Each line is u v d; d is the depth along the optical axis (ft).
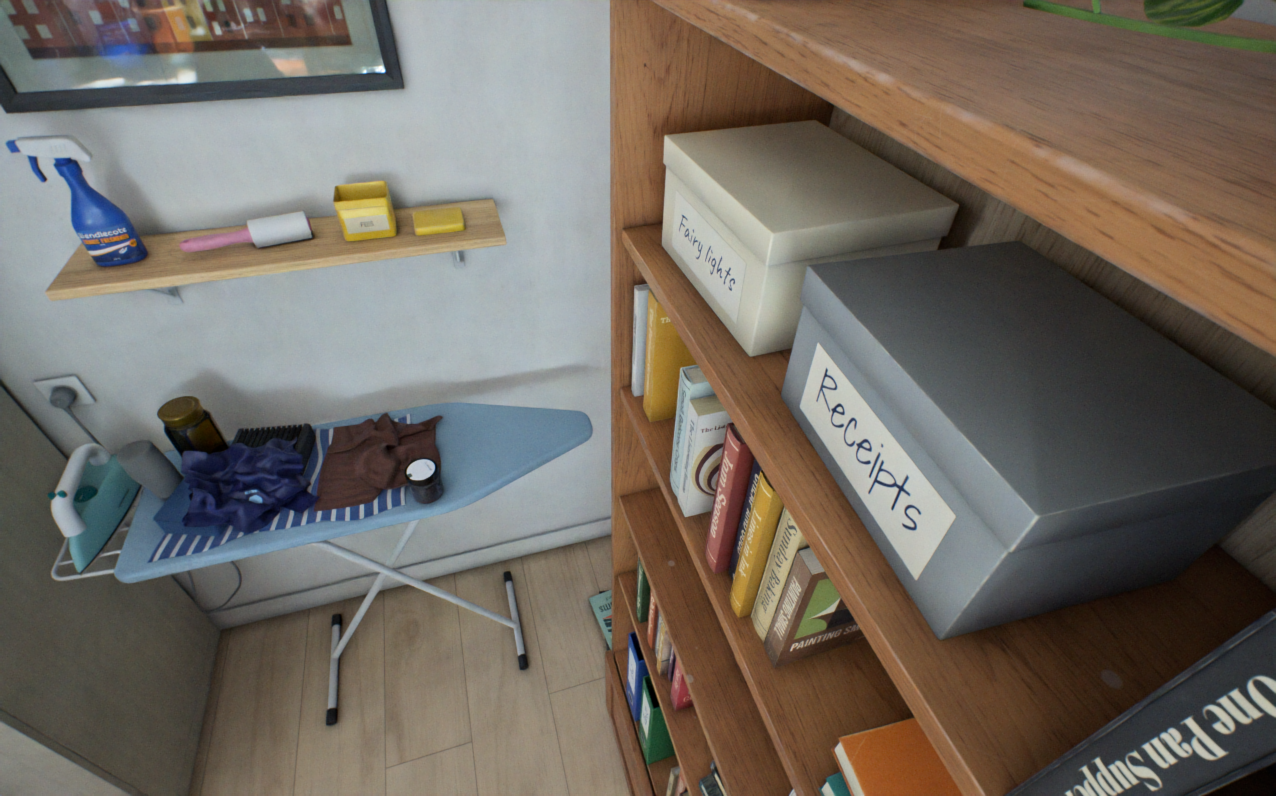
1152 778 0.762
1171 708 0.724
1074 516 0.967
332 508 4.379
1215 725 0.677
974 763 1.066
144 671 5.236
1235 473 1.015
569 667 6.458
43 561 4.350
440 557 7.048
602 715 6.107
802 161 2.001
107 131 3.560
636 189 2.455
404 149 4.101
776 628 1.990
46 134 3.486
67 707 4.312
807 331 1.562
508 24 3.811
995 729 1.108
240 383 4.863
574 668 6.452
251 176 3.934
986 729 1.108
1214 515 1.146
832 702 1.994
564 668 6.449
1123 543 1.125
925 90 0.793
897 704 1.994
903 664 1.194
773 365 1.884
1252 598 1.318
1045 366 1.215
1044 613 1.281
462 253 4.707
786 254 1.677
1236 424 1.100
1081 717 1.127
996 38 1.033
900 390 1.214
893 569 1.348
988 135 0.703
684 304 2.127
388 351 5.076
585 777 5.696
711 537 2.276
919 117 0.796
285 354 4.816
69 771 4.333
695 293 2.182
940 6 1.246
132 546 4.119
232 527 4.247
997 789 1.036
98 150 3.606
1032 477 0.995
